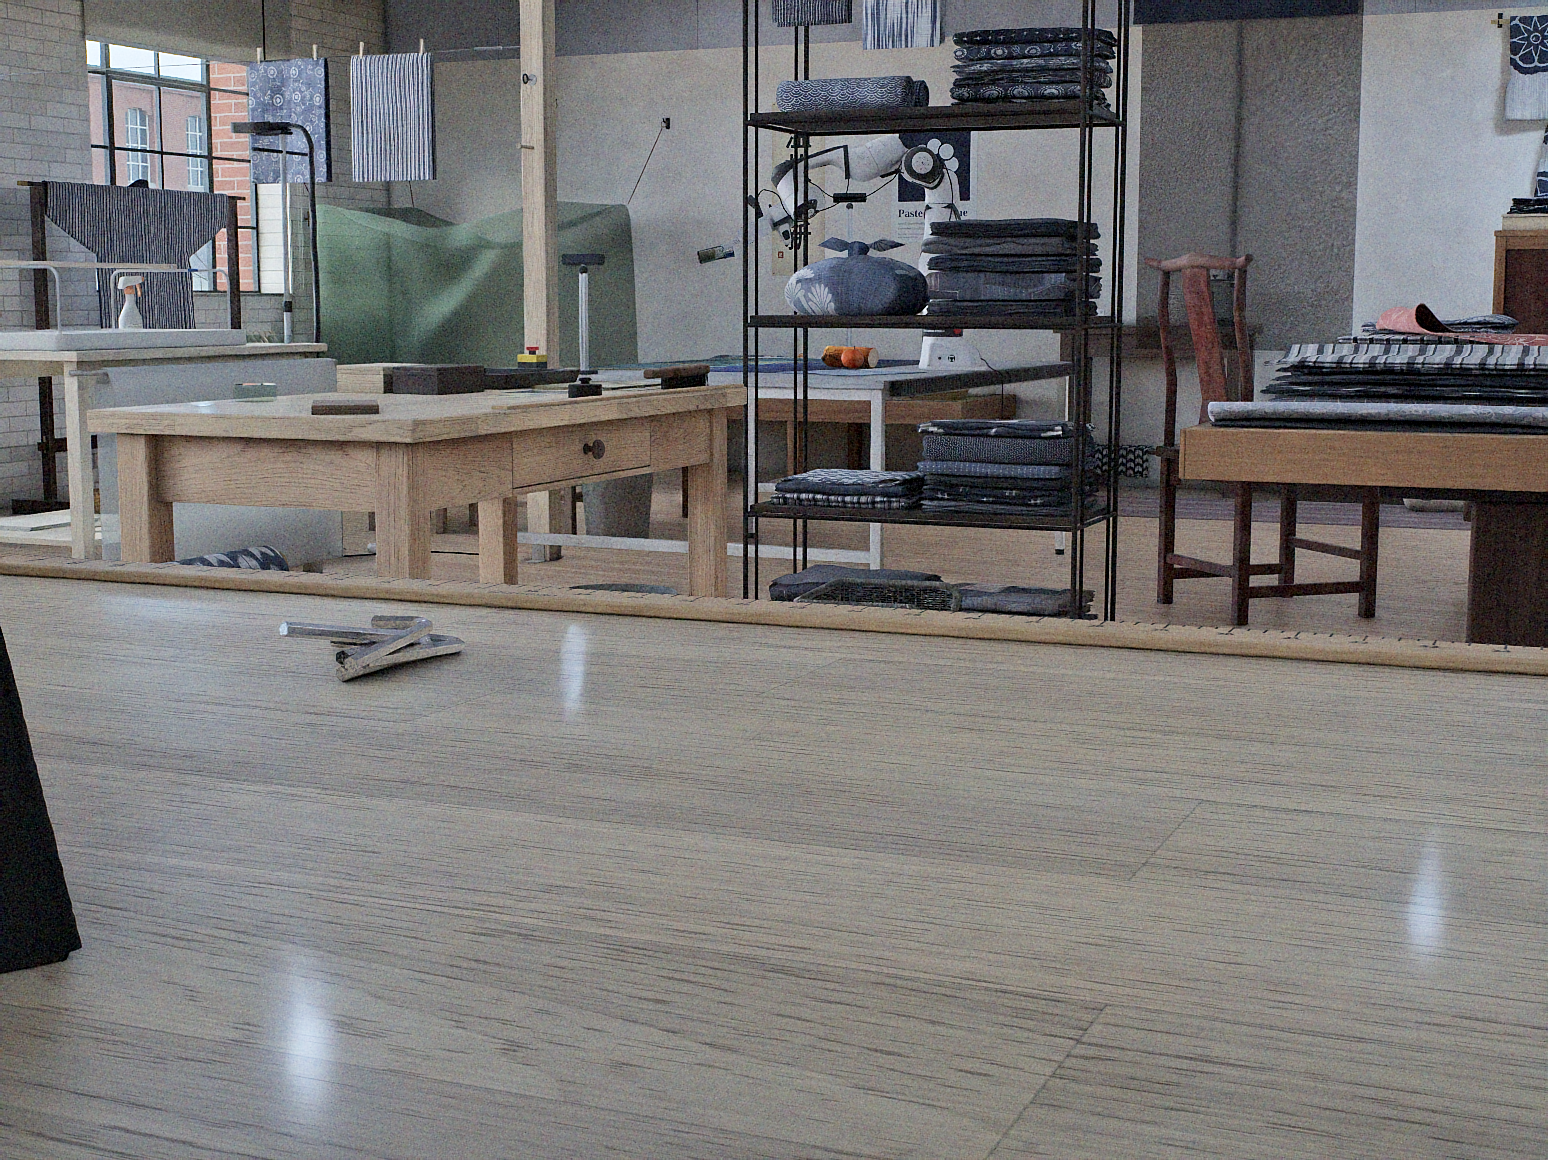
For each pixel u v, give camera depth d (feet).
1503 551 7.745
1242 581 19.366
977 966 1.379
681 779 1.912
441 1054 1.217
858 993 1.325
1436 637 18.746
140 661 2.527
